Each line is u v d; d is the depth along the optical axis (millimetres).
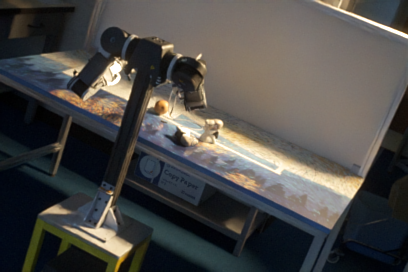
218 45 3564
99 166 4426
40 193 3829
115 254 2563
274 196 2747
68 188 3998
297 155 3344
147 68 2498
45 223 2645
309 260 2705
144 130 2951
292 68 3440
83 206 2740
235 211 4181
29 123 4639
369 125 3349
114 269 2577
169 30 3652
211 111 3546
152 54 2481
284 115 3500
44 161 4224
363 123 3358
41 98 3029
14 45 4775
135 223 2838
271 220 4439
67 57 3580
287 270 3964
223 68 3577
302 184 2986
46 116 4777
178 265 3605
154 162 4120
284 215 2710
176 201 4032
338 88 3372
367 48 3286
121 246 2630
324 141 3447
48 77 3177
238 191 2756
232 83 3574
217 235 4078
